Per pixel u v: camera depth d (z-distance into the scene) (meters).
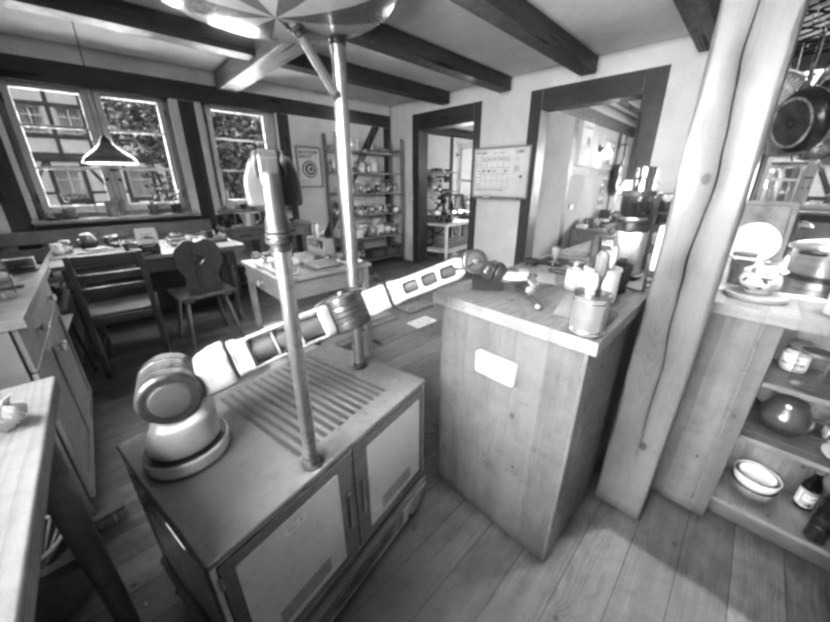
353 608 1.023
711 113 0.872
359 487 0.940
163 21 2.220
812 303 1.097
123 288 2.159
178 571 0.866
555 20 2.344
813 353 0.996
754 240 1.611
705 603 1.028
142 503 0.887
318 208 4.658
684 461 1.305
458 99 4.172
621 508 1.327
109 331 2.931
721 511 1.301
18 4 1.813
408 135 4.935
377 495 1.031
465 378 1.210
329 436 0.892
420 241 5.363
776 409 1.143
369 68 3.369
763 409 1.178
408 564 1.145
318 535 0.825
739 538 1.220
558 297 1.149
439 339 2.803
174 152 3.456
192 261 2.451
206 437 0.791
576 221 5.081
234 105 3.644
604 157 4.952
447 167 6.298
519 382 1.038
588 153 4.765
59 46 2.669
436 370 2.341
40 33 2.484
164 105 3.304
